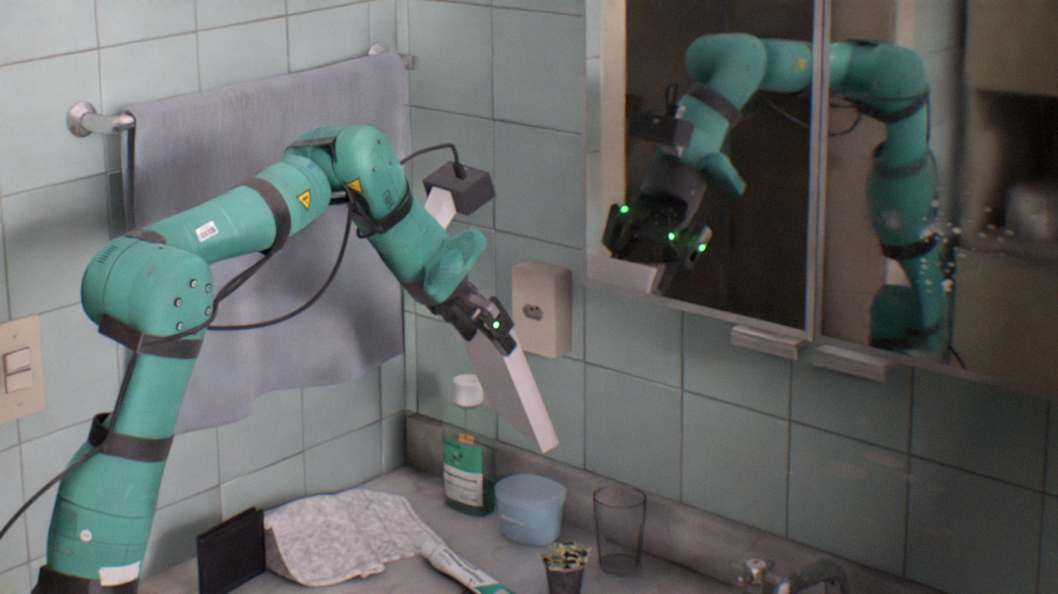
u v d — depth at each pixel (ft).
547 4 7.283
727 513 7.074
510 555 7.360
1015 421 6.086
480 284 7.857
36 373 6.804
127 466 5.114
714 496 7.107
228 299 7.081
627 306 7.261
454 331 8.034
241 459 7.664
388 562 7.339
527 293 7.498
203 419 7.115
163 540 7.416
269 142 7.221
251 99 7.082
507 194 7.639
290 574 7.151
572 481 7.565
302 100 7.282
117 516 5.116
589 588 7.049
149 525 5.211
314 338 7.514
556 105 7.345
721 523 7.025
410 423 8.256
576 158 7.318
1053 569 6.081
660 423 7.244
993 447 6.164
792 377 6.728
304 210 5.666
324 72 7.379
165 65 7.065
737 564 6.771
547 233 7.510
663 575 7.134
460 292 6.298
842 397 6.580
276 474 7.828
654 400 7.245
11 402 6.741
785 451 6.814
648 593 6.990
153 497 5.197
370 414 8.200
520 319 7.555
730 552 7.007
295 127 7.284
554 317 7.415
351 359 7.601
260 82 7.162
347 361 7.590
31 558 6.947
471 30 7.621
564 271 7.428
